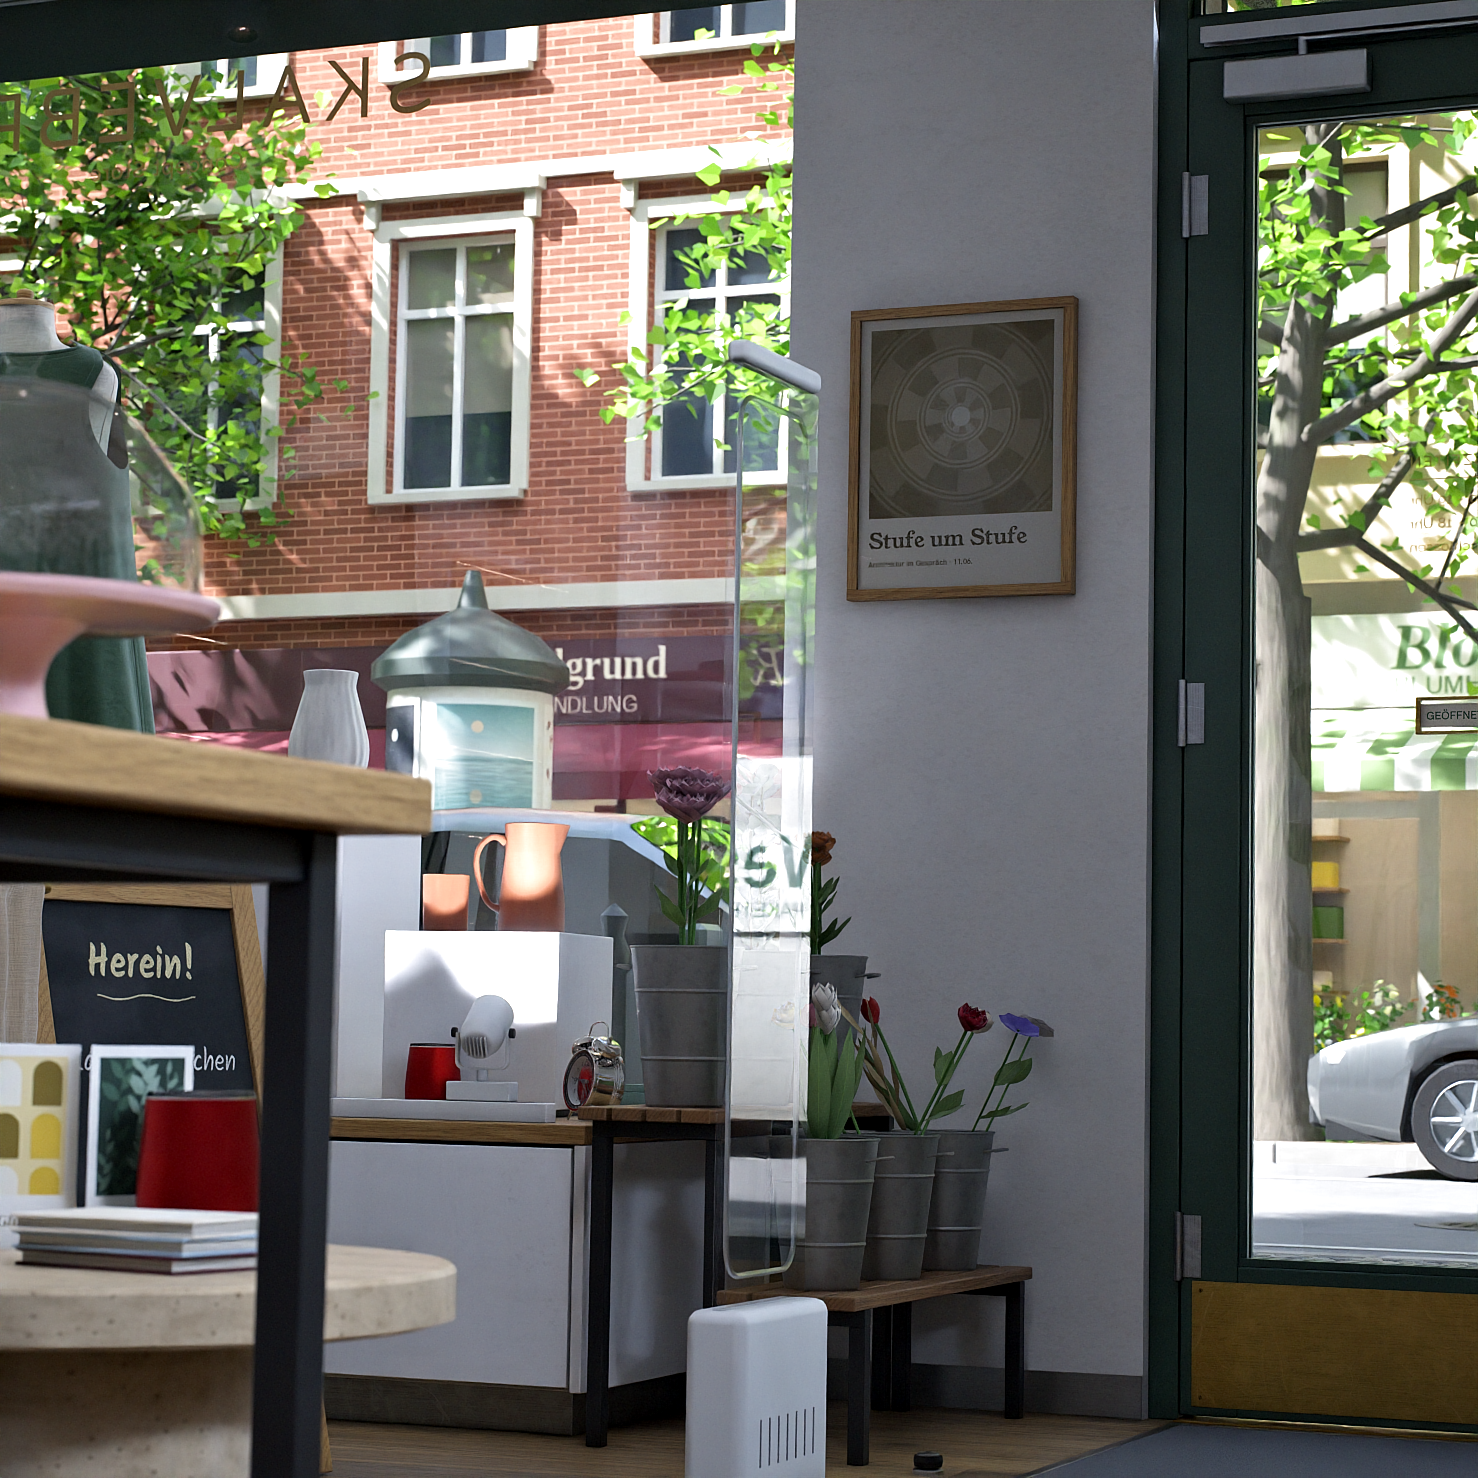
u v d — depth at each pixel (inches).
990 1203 226.37
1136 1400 221.34
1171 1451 203.65
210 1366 92.22
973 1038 227.77
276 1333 76.35
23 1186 99.75
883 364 233.35
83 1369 90.26
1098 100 229.80
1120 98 229.20
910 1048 229.44
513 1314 206.60
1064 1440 209.30
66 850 68.59
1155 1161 223.46
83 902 183.65
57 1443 90.05
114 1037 182.92
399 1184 210.35
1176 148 228.62
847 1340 229.49
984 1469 194.67
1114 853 225.02
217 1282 87.89
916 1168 208.64
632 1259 211.52
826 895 224.37
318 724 237.45
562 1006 222.30
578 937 225.58
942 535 230.65
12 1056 99.95
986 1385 225.35
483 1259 207.69
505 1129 207.83
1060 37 231.23
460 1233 208.44
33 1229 92.10
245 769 71.44
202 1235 90.32
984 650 229.72
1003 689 228.97
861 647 233.21
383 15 279.74
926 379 232.03
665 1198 216.11
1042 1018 226.02
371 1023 235.21
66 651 241.40
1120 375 227.59
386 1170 210.78
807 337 236.68
